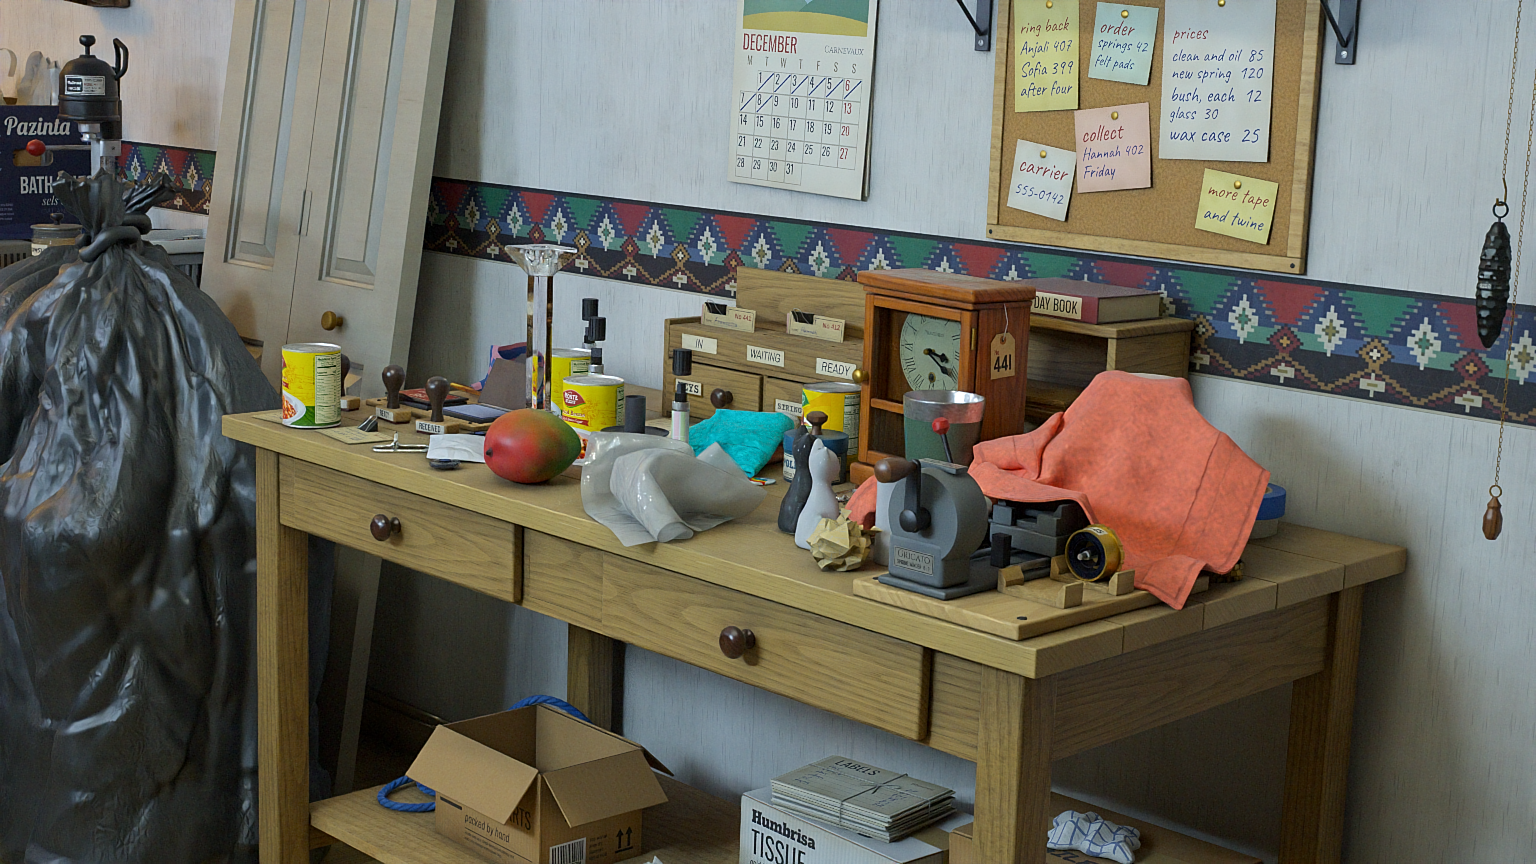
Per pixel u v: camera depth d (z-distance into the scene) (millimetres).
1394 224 2292
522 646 3505
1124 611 1991
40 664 2944
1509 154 2190
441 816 2873
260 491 2843
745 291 3004
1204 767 2543
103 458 2902
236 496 2998
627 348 3236
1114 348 2383
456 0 3460
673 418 2523
